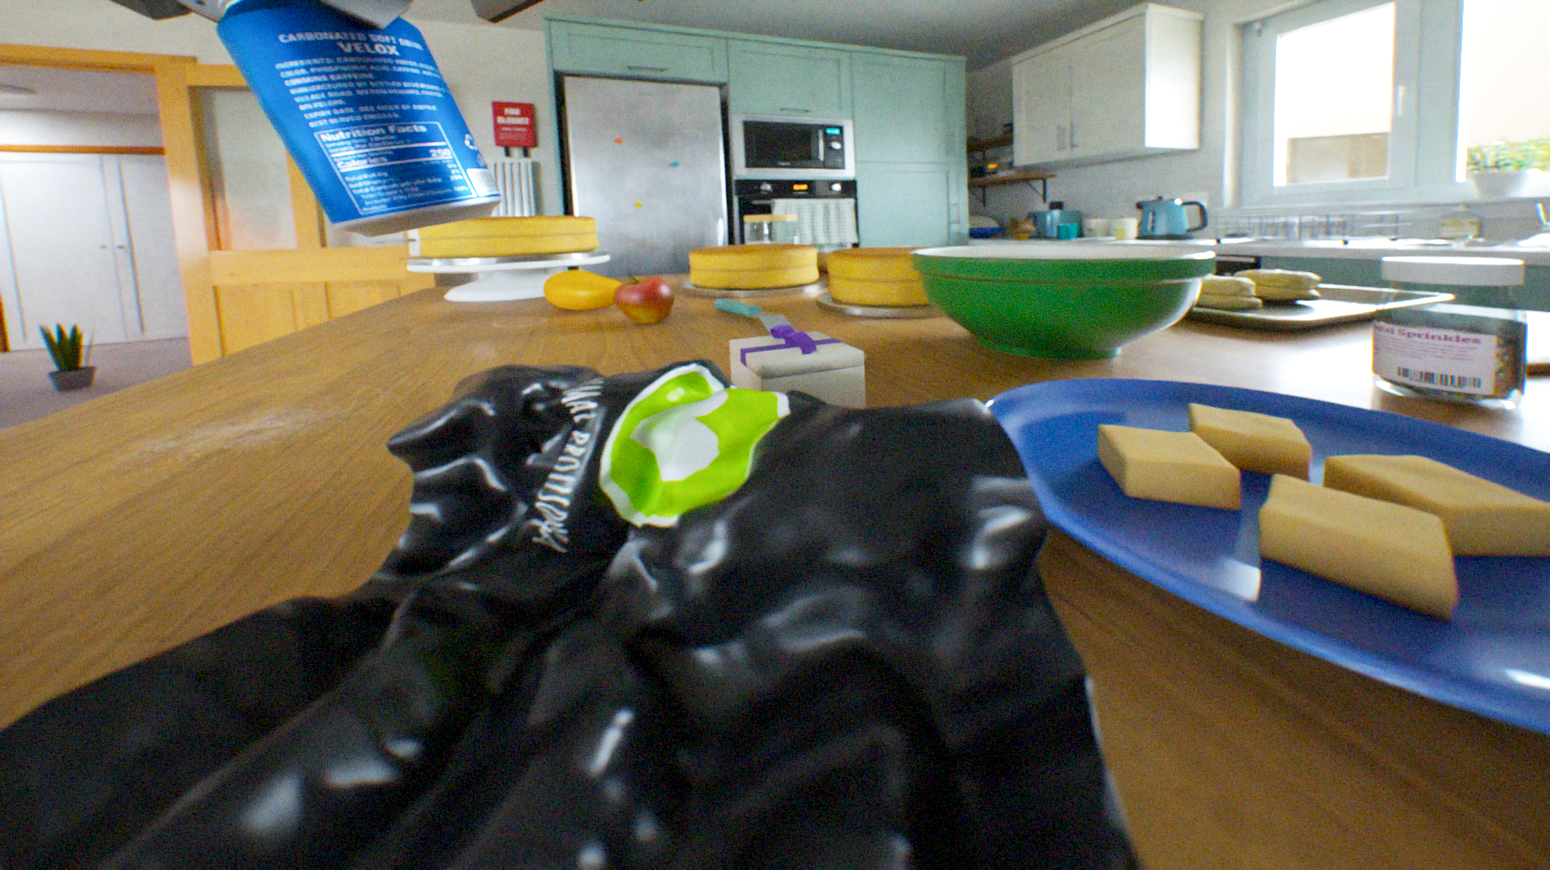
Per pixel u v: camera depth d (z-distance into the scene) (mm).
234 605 126
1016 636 92
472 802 75
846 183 2301
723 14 2286
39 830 69
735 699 93
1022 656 89
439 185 194
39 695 102
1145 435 170
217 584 134
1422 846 72
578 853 66
